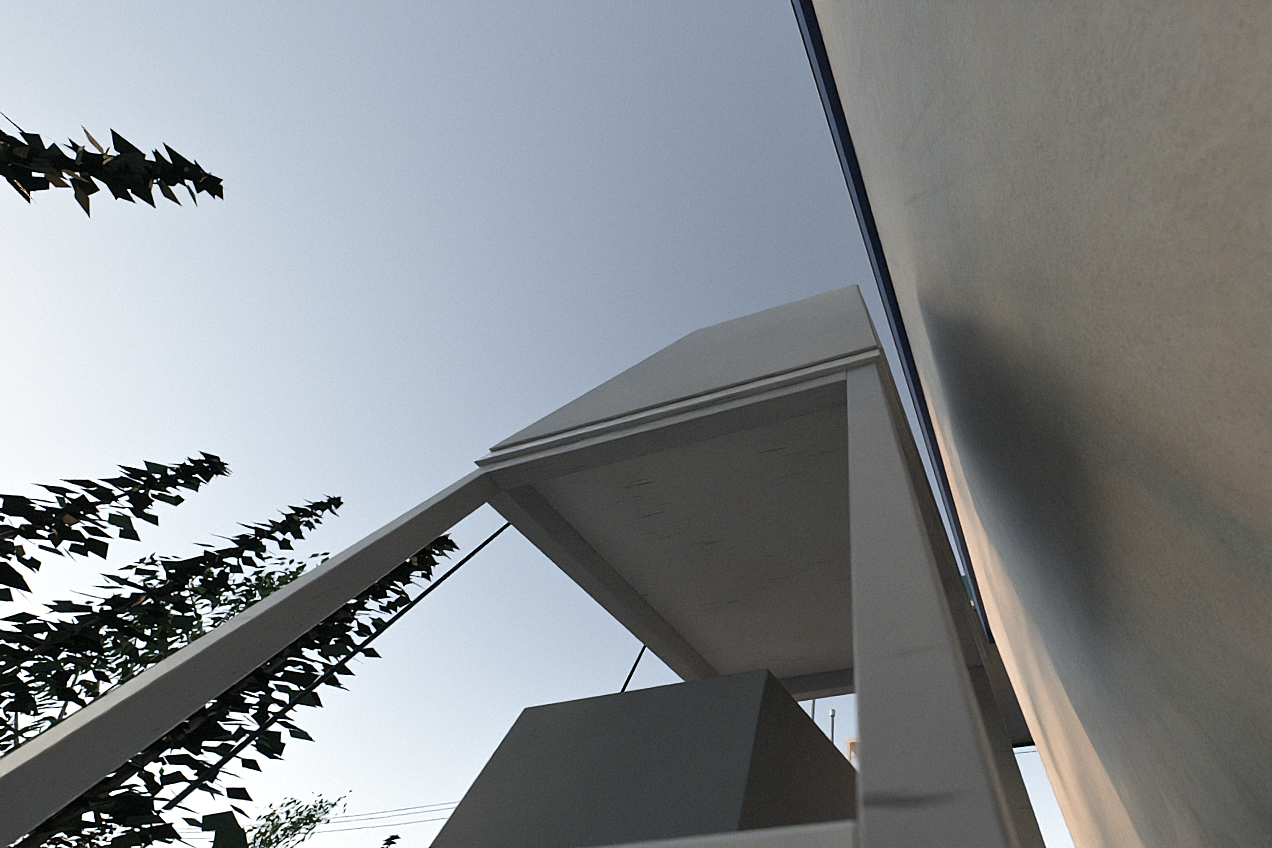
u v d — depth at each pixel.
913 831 0.108
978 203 0.540
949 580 0.680
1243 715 0.329
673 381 0.705
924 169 0.756
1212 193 0.209
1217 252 0.217
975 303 0.711
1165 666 0.440
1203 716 0.394
